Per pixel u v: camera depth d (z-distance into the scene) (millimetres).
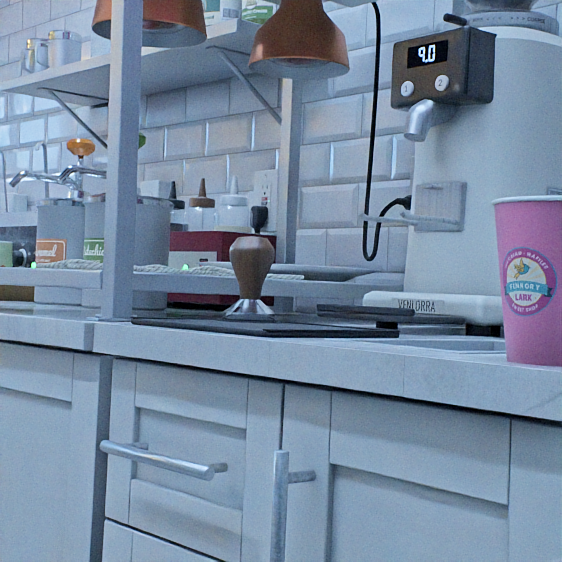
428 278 1225
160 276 1180
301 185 1935
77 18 2593
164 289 1184
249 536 896
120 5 1115
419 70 1207
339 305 1172
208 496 955
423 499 756
